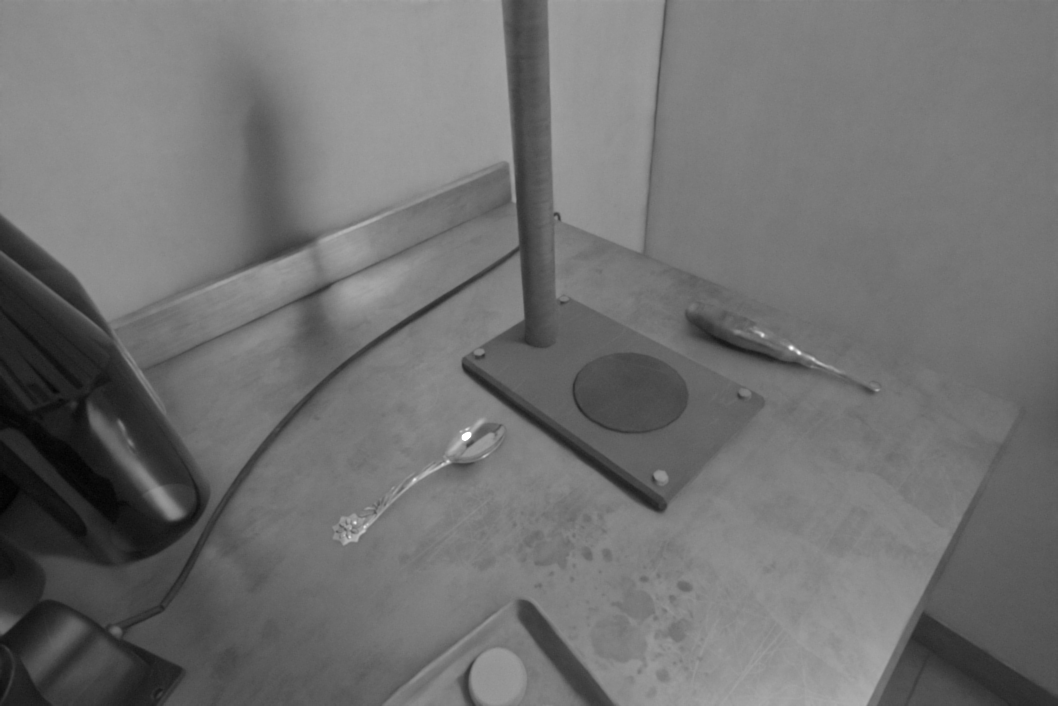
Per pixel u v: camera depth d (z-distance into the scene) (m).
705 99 0.935
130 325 0.546
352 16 0.585
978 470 0.414
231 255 0.604
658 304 0.605
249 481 0.452
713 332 0.540
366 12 0.593
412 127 0.689
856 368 0.506
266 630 0.356
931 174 0.752
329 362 0.566
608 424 0.452
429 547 0.395
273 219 0.619
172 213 0.547
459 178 0.774
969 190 0.731
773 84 0.845
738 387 0.478
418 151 0.710
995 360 0.801
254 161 0.579
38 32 0.436
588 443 0.441
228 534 0.414
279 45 0.549
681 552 0.378
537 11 0.362
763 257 0.994
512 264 0.692
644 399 0.471
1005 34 0.645
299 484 0.446
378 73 0.630
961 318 0.807
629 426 0.448
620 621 0.345
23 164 0.461
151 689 0.330
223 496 0.436
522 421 0.484
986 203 0.725
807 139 0.845
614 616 0.348
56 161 0.473
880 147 0.780
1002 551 0.930
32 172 0.466
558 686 0.317
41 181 0.472
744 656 0.325
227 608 0.370
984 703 1.063
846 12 0.738
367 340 0.590
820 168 0.851
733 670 0.320
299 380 0.547
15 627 0.292
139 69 0.484
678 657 0.327
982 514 0.923
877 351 0.522
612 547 0.385
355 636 0.349
